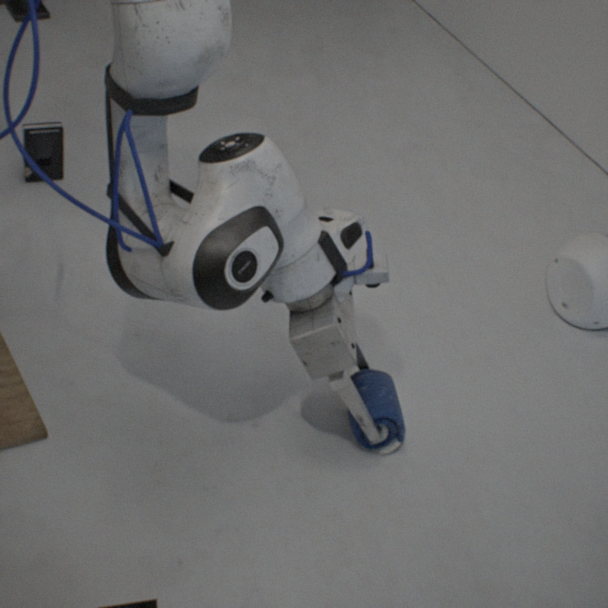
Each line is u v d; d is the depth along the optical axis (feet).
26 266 5.590
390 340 5.486
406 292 5.756
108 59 7.059
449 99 7.149
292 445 4.936
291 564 4.488
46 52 7.040
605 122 6.668
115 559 4.417
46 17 7.319
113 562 4.406
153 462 4.785
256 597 4.361
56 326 5.310
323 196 6.269
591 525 4.793
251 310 5.534
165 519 4.580
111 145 4.339
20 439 4.753
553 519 4.794
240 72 7.115
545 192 6.525
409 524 4.694
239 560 4.475
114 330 5.332
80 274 5.590
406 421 5.111
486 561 4.600
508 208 6.373
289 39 7.479
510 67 7.303
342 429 5.035
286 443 4.941
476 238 6.142
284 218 4.336
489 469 4.958
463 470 4.938
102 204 6.008
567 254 5.581
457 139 6.827
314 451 4.925
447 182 6.493
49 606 4.237
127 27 3.964
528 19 7.071
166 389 5.096
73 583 4.319
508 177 6.595
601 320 5.587
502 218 6.299
